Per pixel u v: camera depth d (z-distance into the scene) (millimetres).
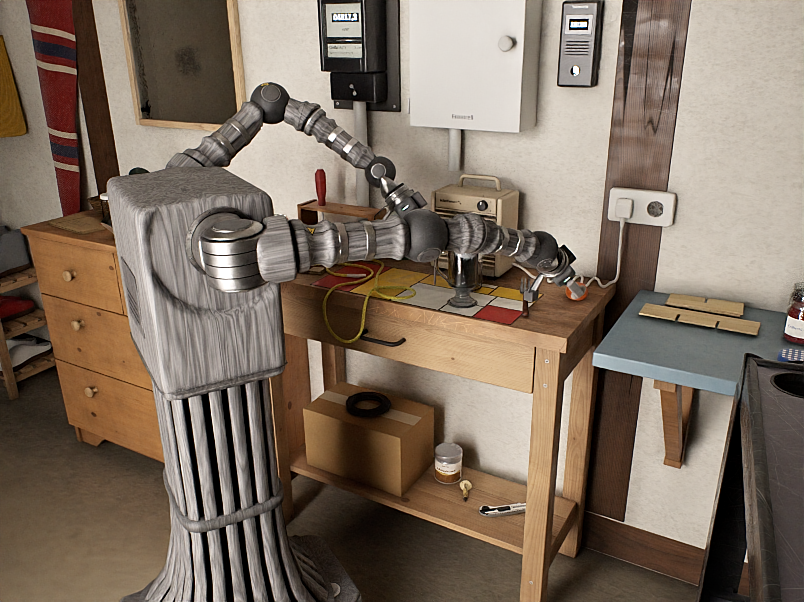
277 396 2058
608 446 1959
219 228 1097
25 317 3066
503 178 1856
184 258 1181
